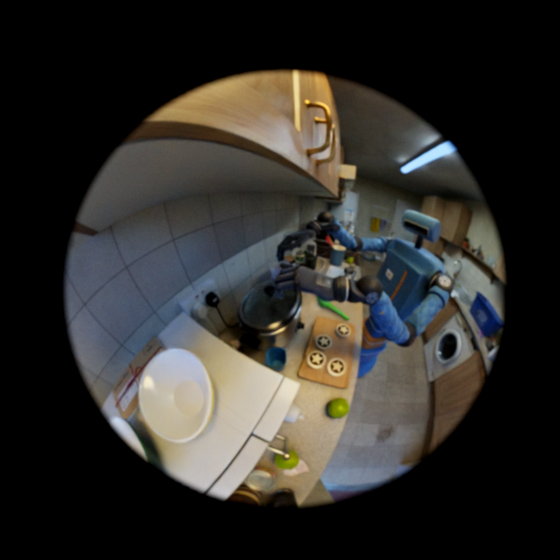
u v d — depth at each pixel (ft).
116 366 0.337
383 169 4.197
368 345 2.725
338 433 0.685
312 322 1.904
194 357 0.463
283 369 1.346
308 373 1.247
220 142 0.166
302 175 0.658
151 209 0.530
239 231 1.584
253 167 0.436
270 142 0.241
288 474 0.332
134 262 0.543
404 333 0.901
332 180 1.393
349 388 1.086
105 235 0.245
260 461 0.461
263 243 2.201
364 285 0.813
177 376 0.457
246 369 0.608
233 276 1.751
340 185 3.149
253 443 0.291
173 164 0.172
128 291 0.529
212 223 1.161
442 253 4.101
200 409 0.369
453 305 2.205
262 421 0.391
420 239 1.285
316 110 0.316
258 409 0.437
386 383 2.916
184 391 0.422
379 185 6.993
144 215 0.497
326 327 1.752
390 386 2.776
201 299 1.214
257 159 0.337
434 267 1.061
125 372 0.335
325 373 1.230
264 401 0.472
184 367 0.483
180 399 0.377
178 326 0.798
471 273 1.757
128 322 0.534
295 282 0.893
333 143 0.486
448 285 0.812
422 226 1.047
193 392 0.432
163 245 0.755
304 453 0.545
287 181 0.885
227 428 0.334
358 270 3.176
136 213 0.426
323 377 1.194
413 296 1.474
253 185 0.997
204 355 0.646
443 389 1.227
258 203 1.709
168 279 0.887
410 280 1.475
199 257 1.159
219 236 1.316
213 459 0.171
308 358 1.334
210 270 1.348
